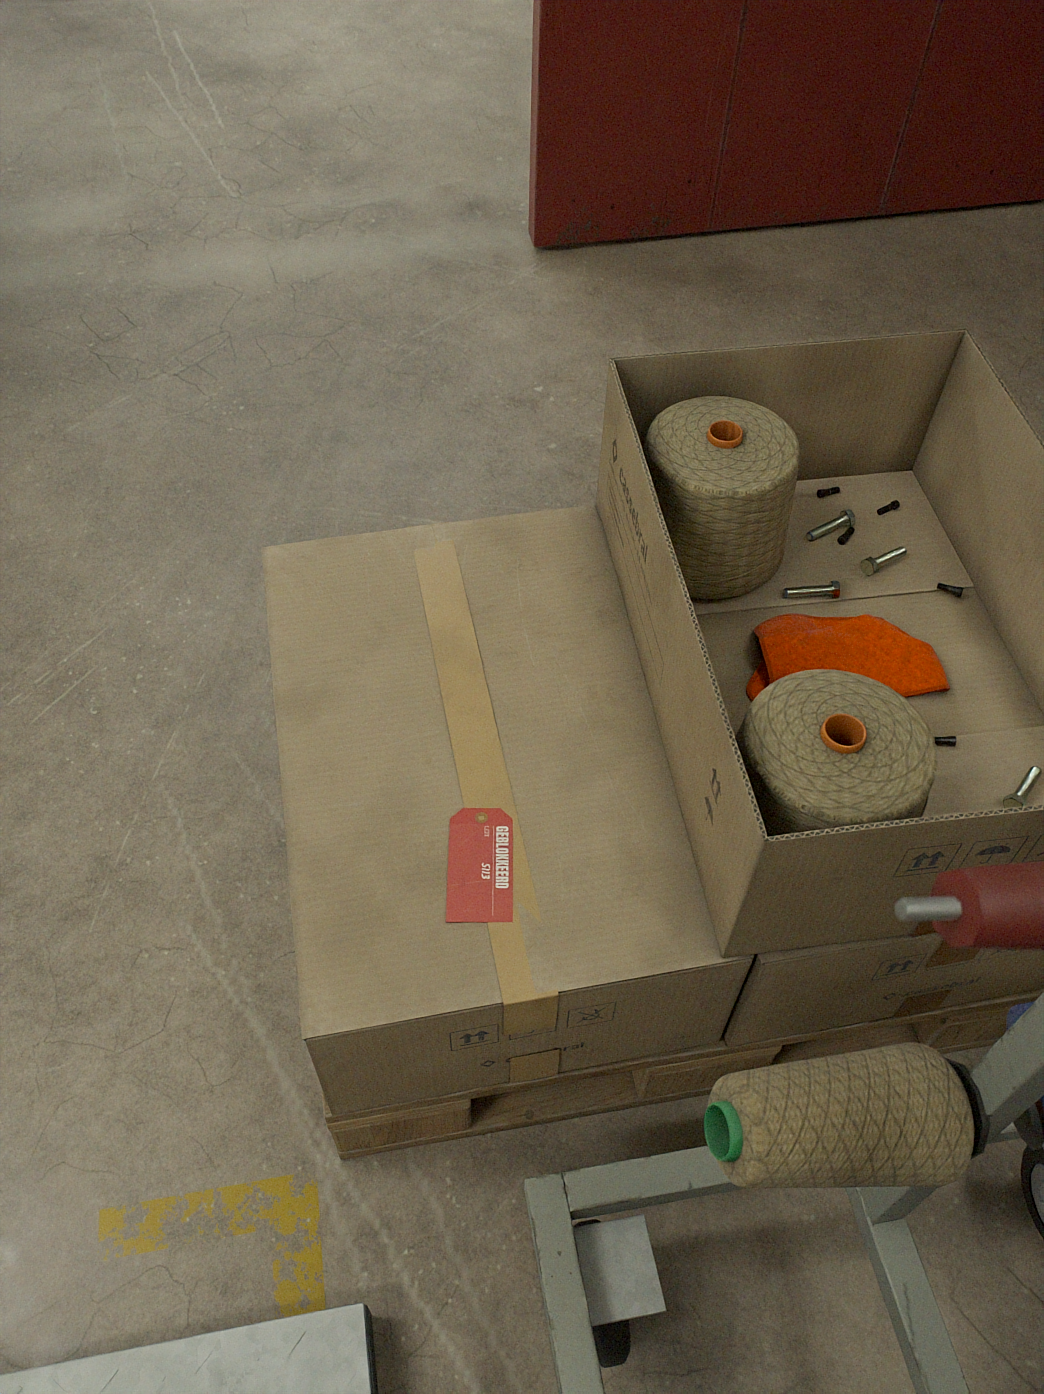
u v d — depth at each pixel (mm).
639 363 1191
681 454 1142
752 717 941
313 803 1081
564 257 2289
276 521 1813
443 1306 1127
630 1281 1001
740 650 1194
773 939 966
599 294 2210
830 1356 1103
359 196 2428
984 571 1228
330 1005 957
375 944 992
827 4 2015
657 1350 1105
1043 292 2221
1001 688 1165
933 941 1015
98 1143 1221
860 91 2149
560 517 1325
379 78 2765
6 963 1347
